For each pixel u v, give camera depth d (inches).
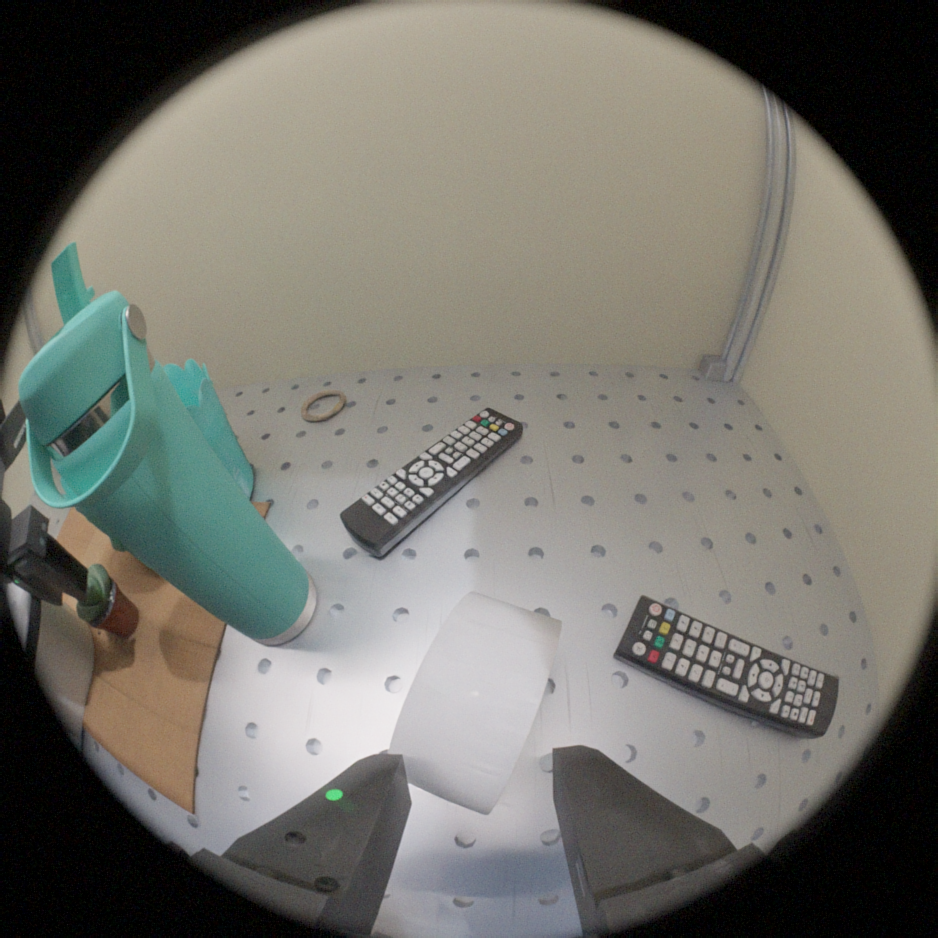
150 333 15.77
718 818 4.93
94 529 11.86
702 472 12.78
